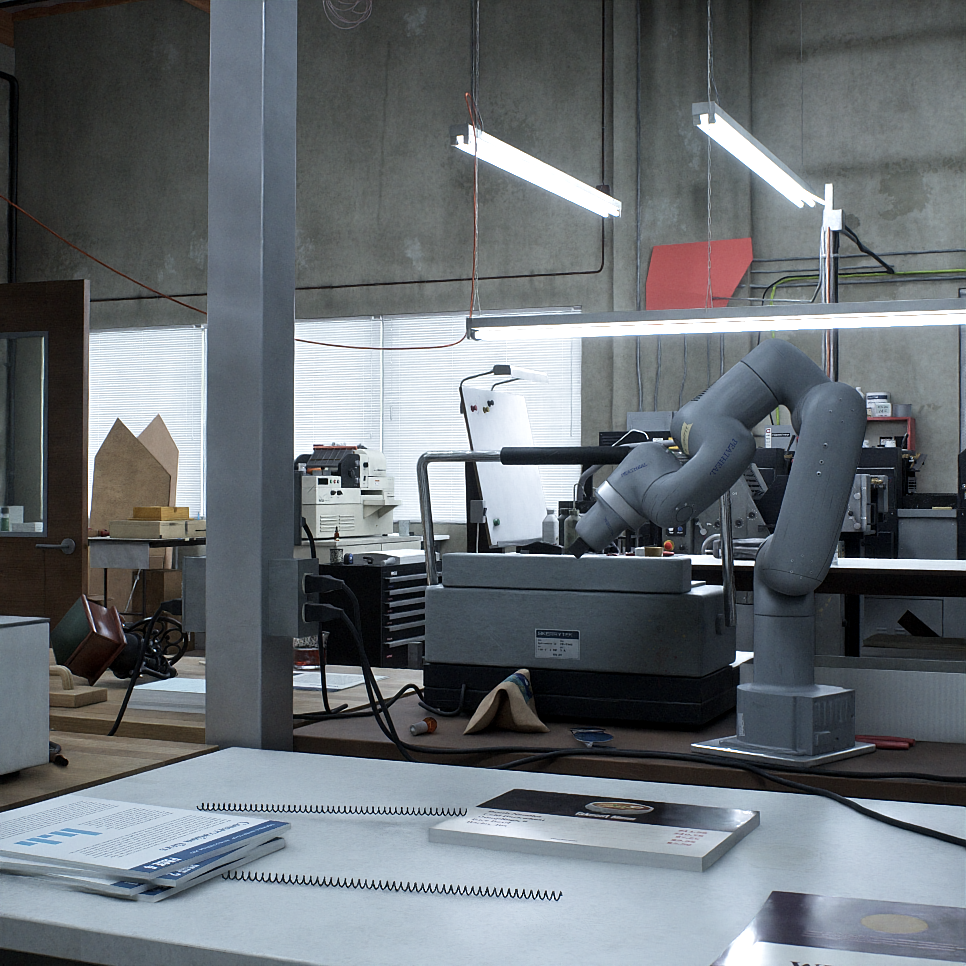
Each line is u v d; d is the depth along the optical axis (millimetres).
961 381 10858
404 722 2224
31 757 1775
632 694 2163
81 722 2255
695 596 2129
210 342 2045
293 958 1101
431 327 12542
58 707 2351
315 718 2241
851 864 1382
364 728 2166
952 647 5907
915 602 8871
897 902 1239
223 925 1182
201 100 13433
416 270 12570
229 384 2032
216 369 2040
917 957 1091
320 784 1754
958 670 2189
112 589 13500
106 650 2575
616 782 1773
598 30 11949
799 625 1941
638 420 11531
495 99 12298
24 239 14213
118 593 13469
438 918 1206
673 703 2139
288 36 2074
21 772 1811
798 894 1265
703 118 7551
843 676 2107
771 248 11388
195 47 13464
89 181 13916
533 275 12131
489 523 6576
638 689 2159
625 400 11734
